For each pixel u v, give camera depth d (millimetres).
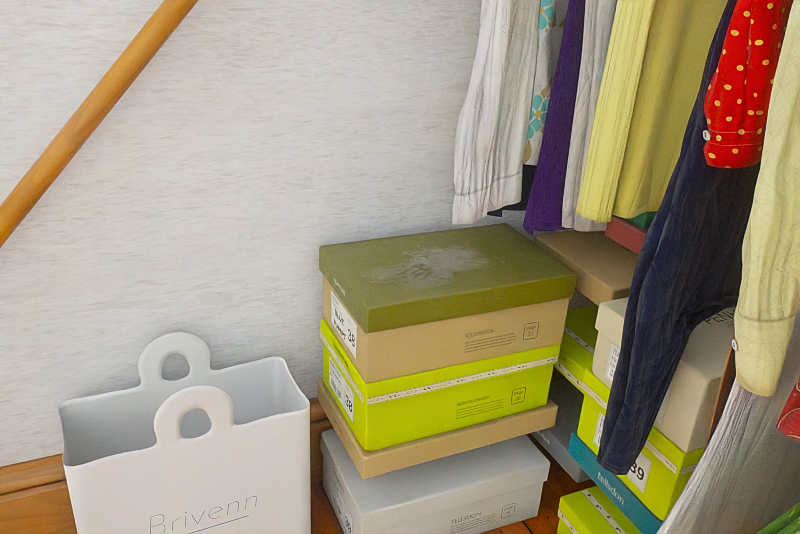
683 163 717
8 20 775
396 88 1000
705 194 720
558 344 1032
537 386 1058
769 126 526
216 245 987
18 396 961
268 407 1105
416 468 1101
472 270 969
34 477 1001
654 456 864
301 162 988
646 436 825
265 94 927
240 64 898
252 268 1026
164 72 864
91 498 866
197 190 943
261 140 951
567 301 997
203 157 928
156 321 998
